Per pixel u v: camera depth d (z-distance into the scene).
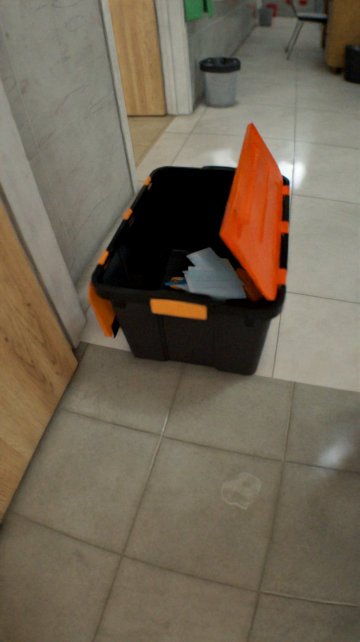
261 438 0.856
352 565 0.635
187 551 0.703
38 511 0.781
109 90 1.218
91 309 1.186
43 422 0.902
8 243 0.675
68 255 1.187
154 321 0.870
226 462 0.827
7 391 0.744
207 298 0.733
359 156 1.732
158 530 0.738
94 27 1.020
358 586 0.604
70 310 1.043
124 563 0.695
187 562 0.687
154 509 0.770
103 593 0.654
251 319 0.727
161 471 0.828
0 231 0.646
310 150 1.793
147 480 0.817
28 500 0.799
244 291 1.094
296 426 0.865
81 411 0.951
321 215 1.407
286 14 5.956
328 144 1.836
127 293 0.765
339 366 0.960
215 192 1.101
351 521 0.697
